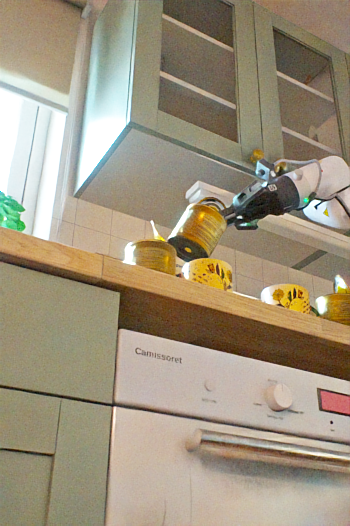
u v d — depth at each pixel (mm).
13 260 798
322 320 1036
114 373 819
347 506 925
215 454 843
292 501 876
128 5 1665
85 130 1718
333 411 987
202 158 1500
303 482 901
